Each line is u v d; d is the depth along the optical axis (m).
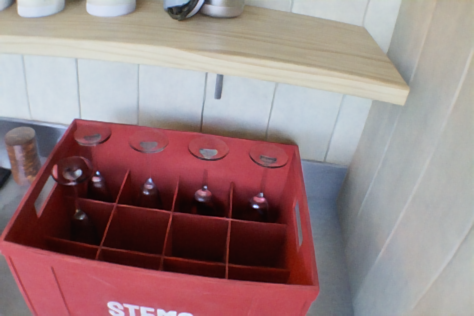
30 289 0.477
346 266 0.761
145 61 0.475
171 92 0.804
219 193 0.747
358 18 0.686
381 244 0.629
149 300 0.466
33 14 0.519
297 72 0.471
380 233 0.642
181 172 0.721
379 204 0.670
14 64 0.779
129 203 0.747
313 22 0.645
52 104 0.836
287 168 0.708
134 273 0.429
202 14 0.595
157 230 0.672
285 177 0.720
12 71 0.789
